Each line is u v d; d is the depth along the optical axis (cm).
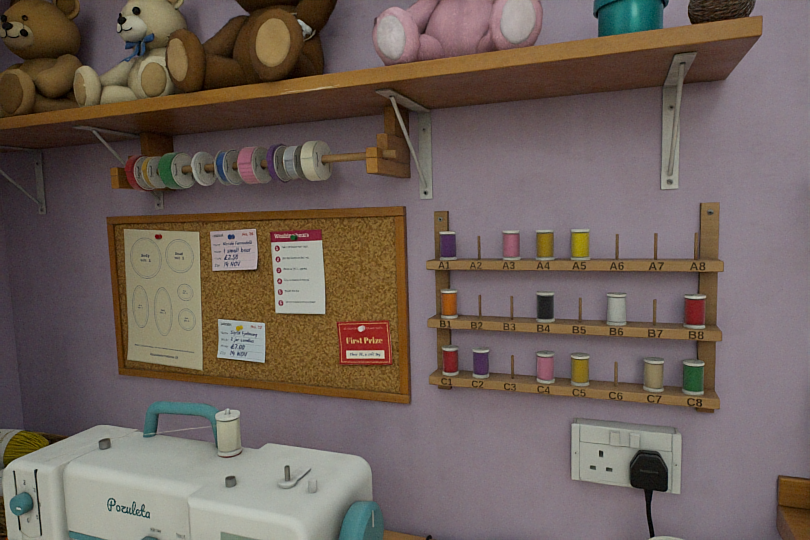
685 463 79.6
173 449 62.6
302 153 81.2
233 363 105.4
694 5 59.1
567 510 86.4
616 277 80.4
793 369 73.6
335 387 97.8
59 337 123.5
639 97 77.0
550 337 84.7
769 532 76.6
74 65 101.8
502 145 84.4
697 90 74.4
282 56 72.6
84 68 89.0
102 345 119.0
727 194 74.3
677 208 76.7
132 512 56.2
